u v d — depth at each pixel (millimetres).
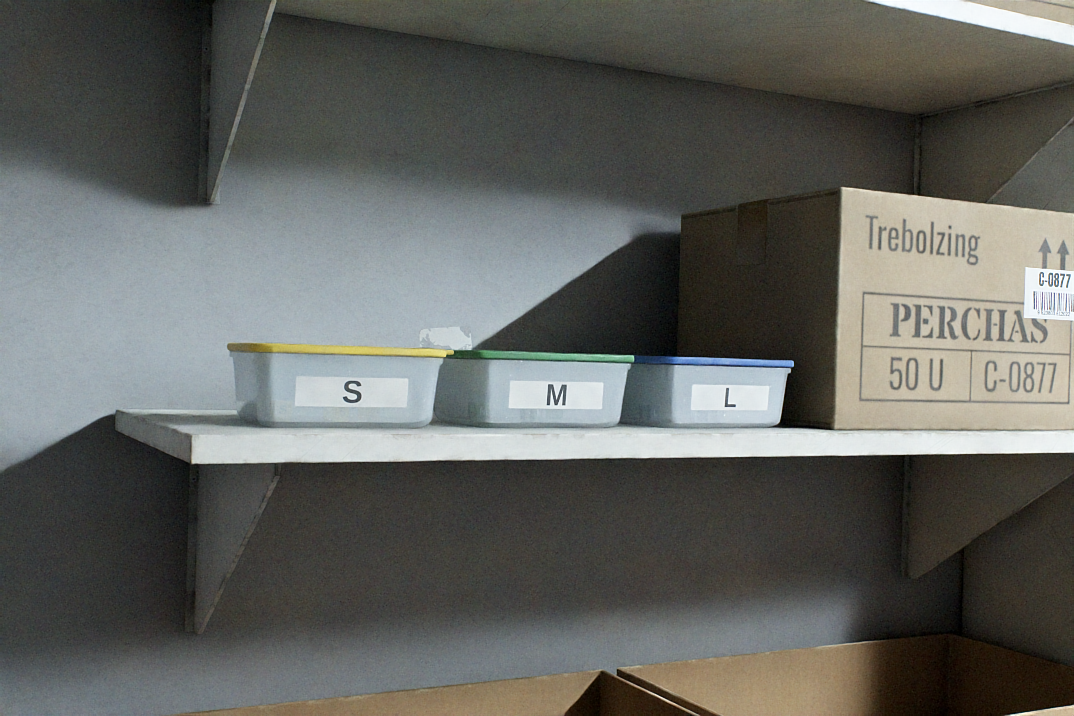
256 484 853
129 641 1005
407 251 1112
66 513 981
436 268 1125
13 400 961
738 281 1120
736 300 1122
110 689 999
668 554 1249
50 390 974
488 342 1151
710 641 1275
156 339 1011
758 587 1303
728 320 1132
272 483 819
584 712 1178
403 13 1037
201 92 1017
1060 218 1110
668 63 1183
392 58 1102
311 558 1075
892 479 1388
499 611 1161
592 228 1201
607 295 1210
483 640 1154
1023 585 1358
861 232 1007
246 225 1044
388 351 831
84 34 981
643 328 1230
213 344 1033
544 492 1181
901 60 1144
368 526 1099
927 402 1042
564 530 1192
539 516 1179
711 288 1159
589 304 1201
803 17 1013
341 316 1084
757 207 1096
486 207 1148
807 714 1305
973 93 1271
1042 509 1338
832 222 1004
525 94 1165
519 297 1165
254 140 1046
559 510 1189
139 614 1008
